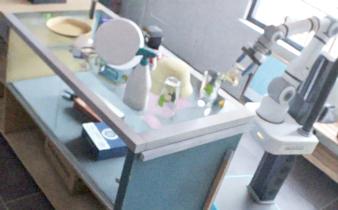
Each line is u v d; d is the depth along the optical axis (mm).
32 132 2718
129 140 1522
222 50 4251
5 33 2222
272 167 2443
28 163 2475
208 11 4228
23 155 2517
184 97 1874
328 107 3283
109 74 1823
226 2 4053
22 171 2576
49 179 2424
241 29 4014
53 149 2455
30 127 2740
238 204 2500
